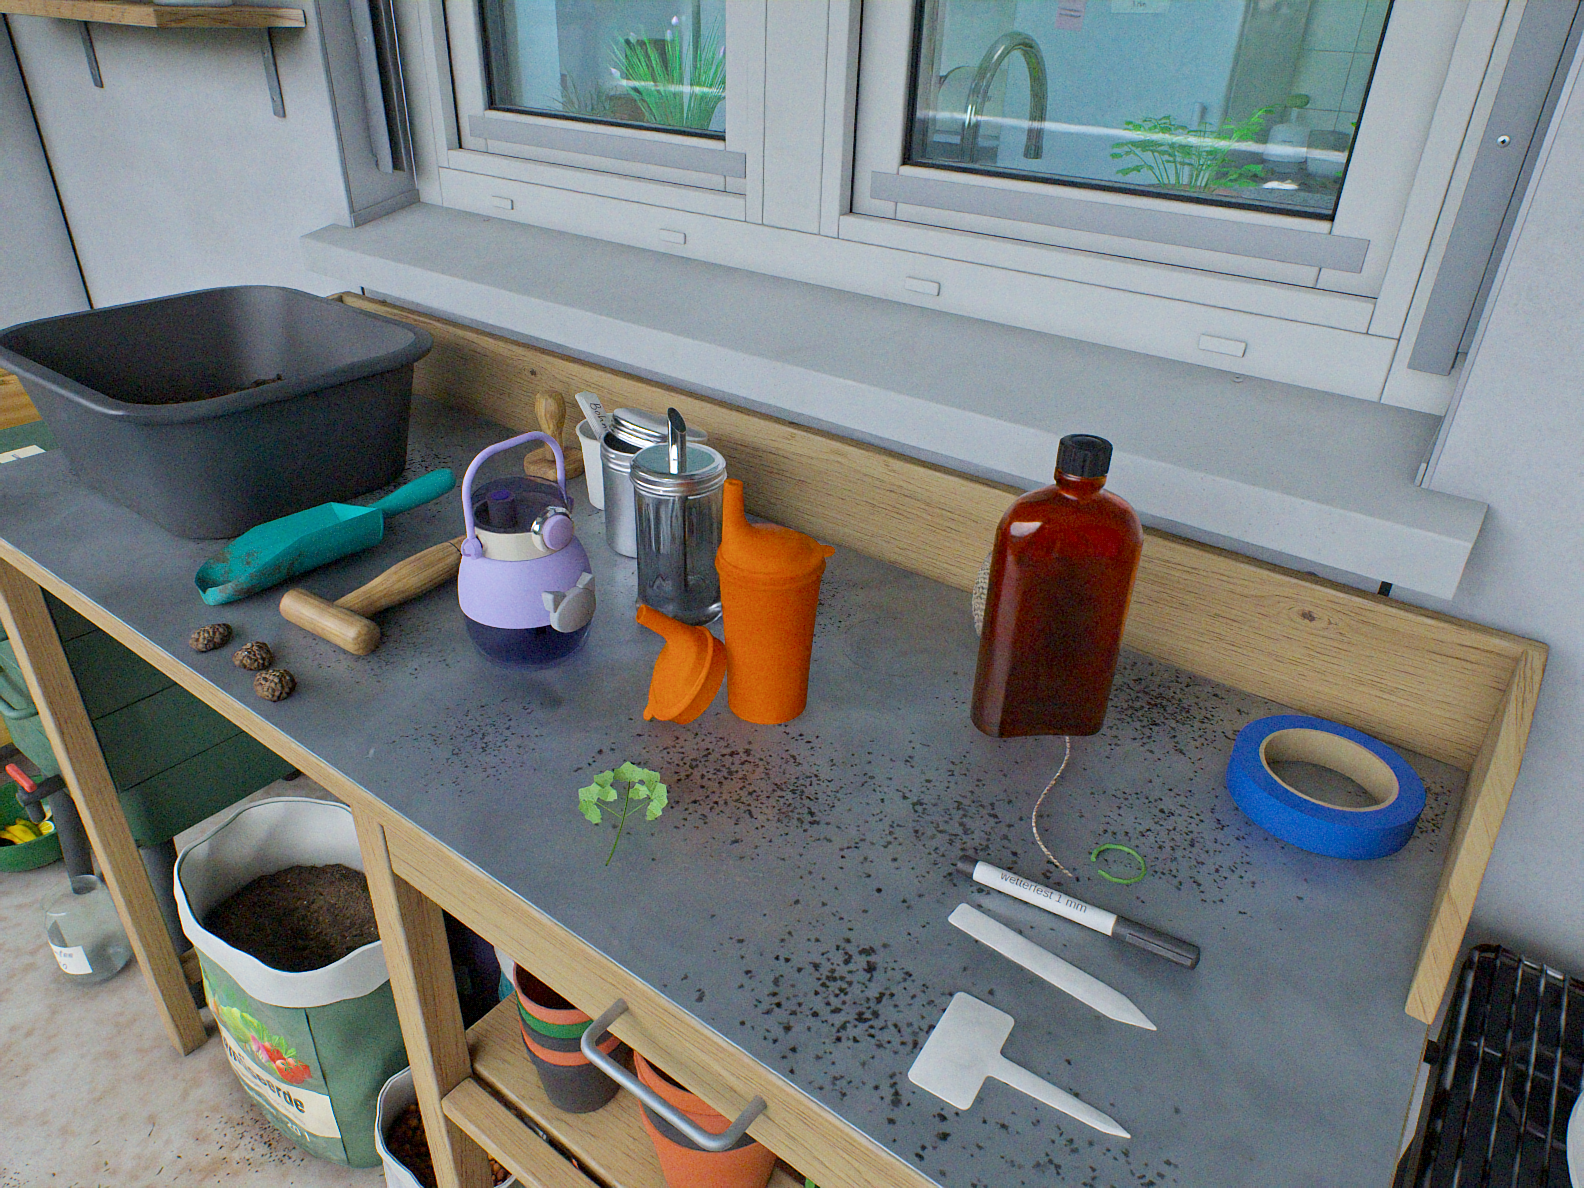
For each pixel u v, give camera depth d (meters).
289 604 0.813
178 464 0.887
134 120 1.521
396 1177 1.151
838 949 0.564
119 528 0.961
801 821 0.650
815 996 0.538
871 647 0.826
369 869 0.762
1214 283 0.822
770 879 0.608
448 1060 0.863
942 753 0.713
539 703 0.749
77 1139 1.345
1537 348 0.632
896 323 0.960
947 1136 0.474
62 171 1.724
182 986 1.410
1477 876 0.562
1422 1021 0.536
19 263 1.750
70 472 1.062
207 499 0.914
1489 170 0.648
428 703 0.745
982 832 0.647
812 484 0.966
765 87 0.994
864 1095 0.491
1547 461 0.651
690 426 0.945
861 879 0.610
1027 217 0.914
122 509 0.994
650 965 0.552
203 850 1.311
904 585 0.914
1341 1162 0.470
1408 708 0.722
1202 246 0.838
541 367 1.132
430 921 0.792
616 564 0.931
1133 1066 0.509
